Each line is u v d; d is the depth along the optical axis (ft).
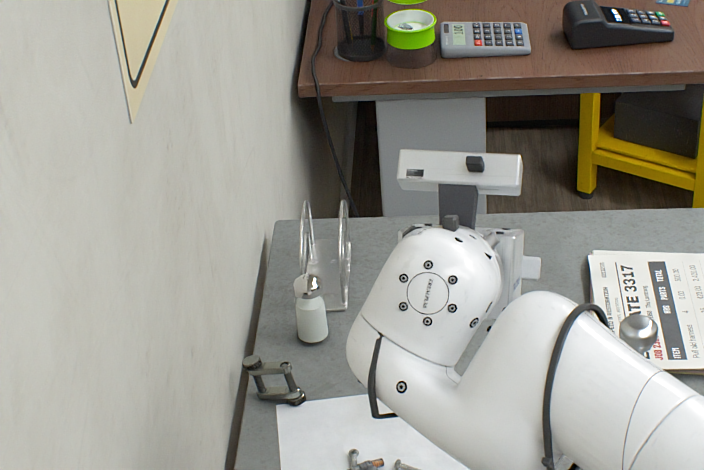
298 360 4.942
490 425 2.632
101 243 3.044
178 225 3.917
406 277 2.776
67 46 2.815
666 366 4.718
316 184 8.075
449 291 2.758
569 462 4.418
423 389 2.745
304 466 4.474
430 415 2.719
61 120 2.755
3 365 2.357
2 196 2.377
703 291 5.066
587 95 9.536
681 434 2.433
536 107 10.838
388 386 2.791
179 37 4.012
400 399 2.769
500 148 10.754
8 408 2.376
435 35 7.148
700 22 7.090
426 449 4.508
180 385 3.880
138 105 3.417
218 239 4.590
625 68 6.707
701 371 4.736
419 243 2.796
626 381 2.526
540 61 6.825
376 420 4.643
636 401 2.493
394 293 2.795
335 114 9.616
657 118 9.525
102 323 3.033
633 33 6.867
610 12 6.964
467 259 2.782
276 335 5.074
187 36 4.138
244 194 5.205
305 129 7.534
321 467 4.466
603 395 2.520
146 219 3.505
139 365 3.379
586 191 10.000
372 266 5.412
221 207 4.669
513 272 3.133
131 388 3.289
